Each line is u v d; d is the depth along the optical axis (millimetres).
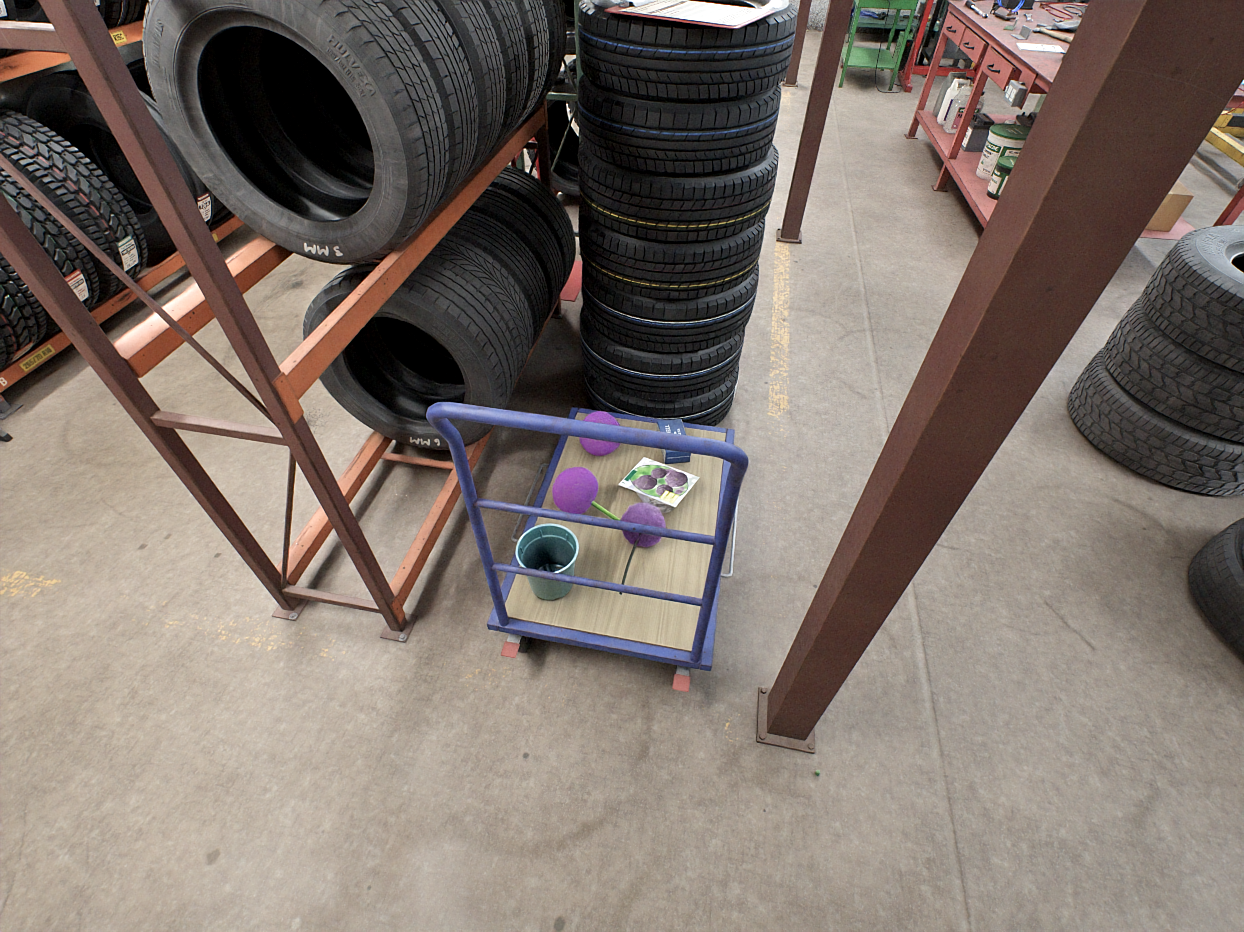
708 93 1475
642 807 1441
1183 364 1982
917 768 1509
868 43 7048
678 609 1604
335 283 1713
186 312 1273
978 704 1624
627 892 1324
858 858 1374
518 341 2018
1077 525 2058
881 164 4372
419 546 1793
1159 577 1915
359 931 1271
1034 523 2062
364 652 1706
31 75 2823
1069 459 2281
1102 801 1462
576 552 1535
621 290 1925
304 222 1429
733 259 1814
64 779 1468
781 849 1384
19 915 1283
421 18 1295
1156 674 1689
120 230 2529
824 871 1355
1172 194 3084
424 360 2380
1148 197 537
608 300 1955
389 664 1682
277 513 2052
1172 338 2028
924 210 3828
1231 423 1959
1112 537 2024
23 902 1298
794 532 2022
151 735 1542
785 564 1932
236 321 978
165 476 2164
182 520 2026
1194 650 1741
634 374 2076
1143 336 2100
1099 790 1479
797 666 1305
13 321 2214
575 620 1578
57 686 1628
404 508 2074
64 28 693
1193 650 1741
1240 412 1927
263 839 1385
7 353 2288
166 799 1440
